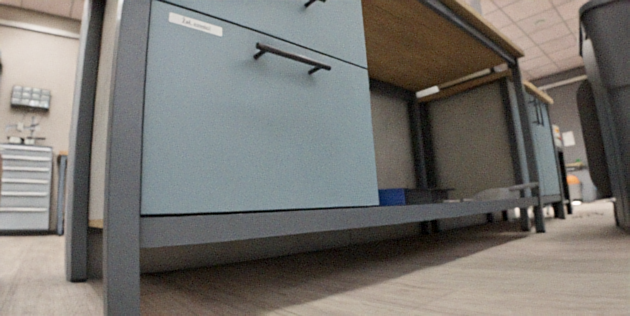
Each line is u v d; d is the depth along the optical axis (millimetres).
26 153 3357
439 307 540
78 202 888
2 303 593
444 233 1924
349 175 710
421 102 2155
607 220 1713
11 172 3236
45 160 3469
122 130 434
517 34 5320
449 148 2029
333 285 761
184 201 482
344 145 716
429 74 1833
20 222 3218
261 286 787
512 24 5004
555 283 600
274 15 651
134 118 447
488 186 1831
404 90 2044
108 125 447
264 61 617
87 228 894
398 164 1947
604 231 1265
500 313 475
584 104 1624
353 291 694
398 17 1260
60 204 3333
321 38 726
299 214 609
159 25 500
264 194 569
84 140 924
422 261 1013
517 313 465
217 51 557
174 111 494
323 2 696
